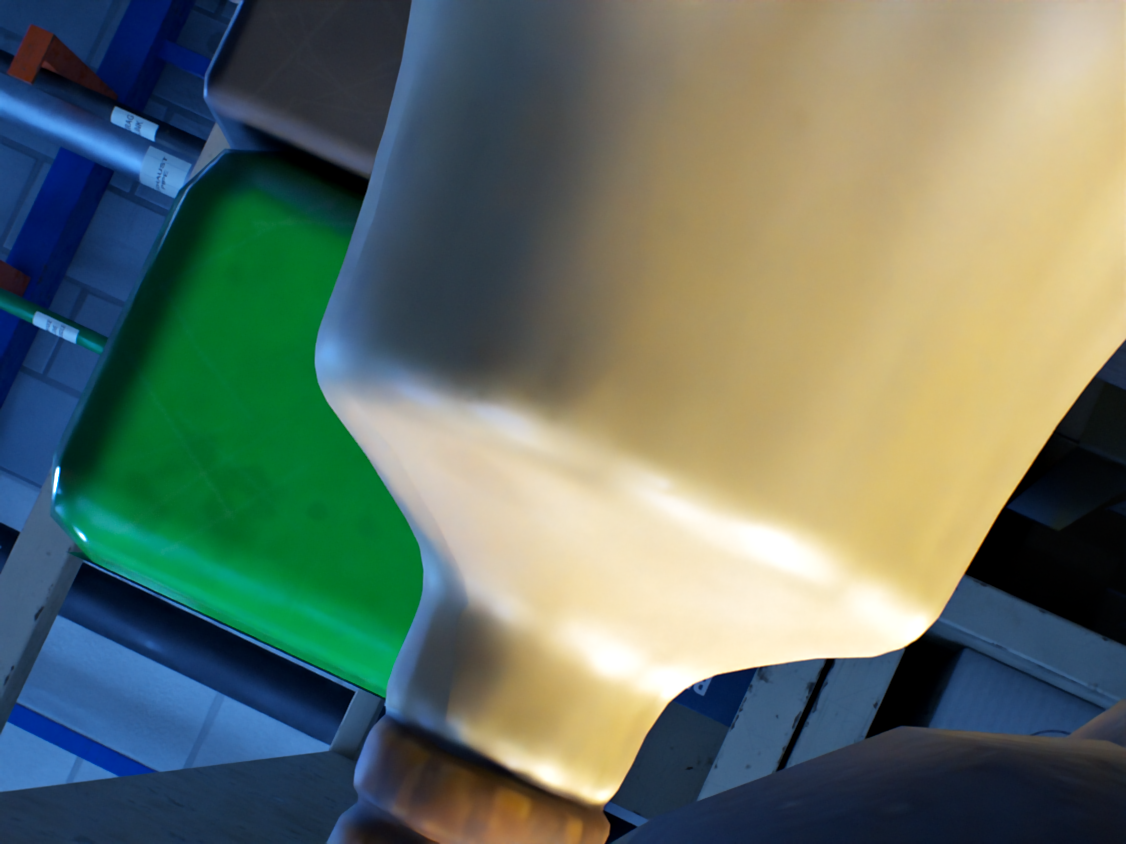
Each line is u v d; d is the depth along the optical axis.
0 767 4.391
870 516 0.128
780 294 0.123
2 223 4.503
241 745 4.348
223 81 0.214
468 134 0.130
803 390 0.124
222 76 0.214
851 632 0.134
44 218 4.366
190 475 0.210
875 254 0.123
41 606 1.356
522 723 0.136
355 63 0.214
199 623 4.084
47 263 4.360
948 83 0.121
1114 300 0.133
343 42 0.214
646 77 0.123
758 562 0.126
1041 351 0.131
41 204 4.370
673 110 0.123
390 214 0.135
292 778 2.336
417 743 0.138
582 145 0.125
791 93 0.121
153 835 1.645
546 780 0.138
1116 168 0.126
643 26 0.123
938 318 0.125
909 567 0.131
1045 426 0.137
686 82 0.122
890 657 1.301
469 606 0.138
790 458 0.125
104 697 4.384
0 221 4.504
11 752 4.392
